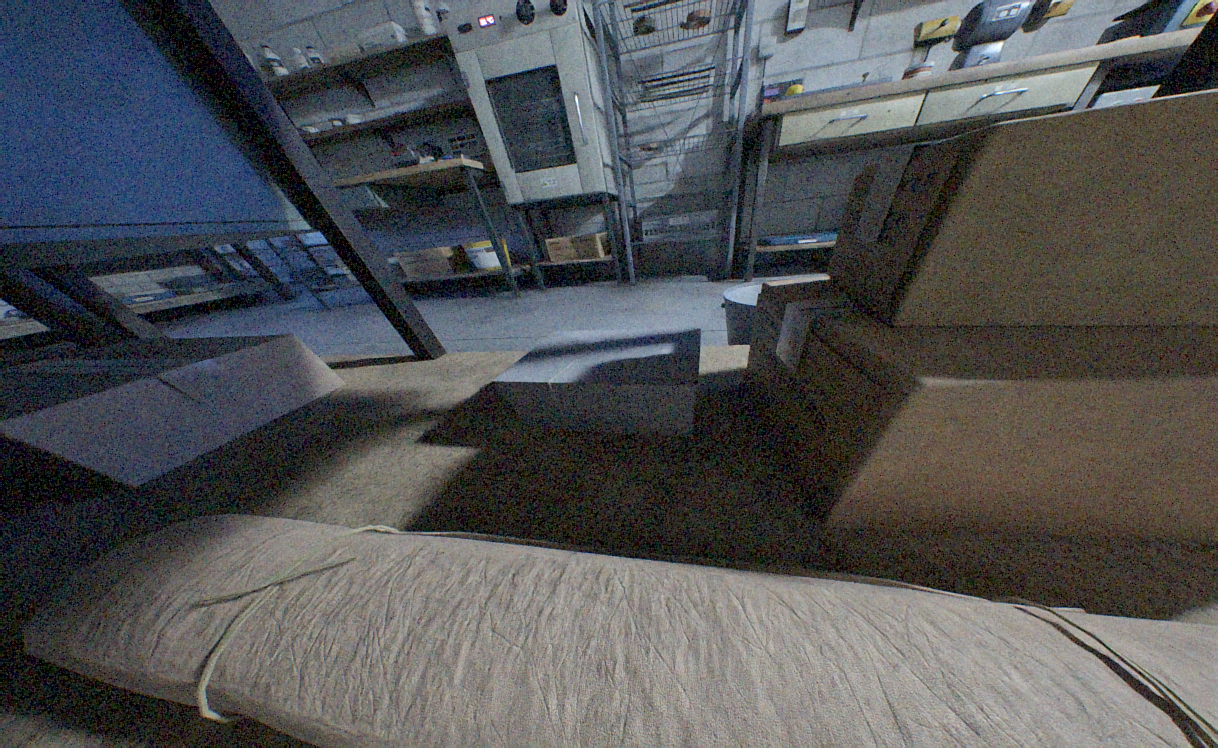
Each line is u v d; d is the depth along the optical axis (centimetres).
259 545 18.0
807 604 12.8
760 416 34.3
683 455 30.1
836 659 10.7
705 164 179.2
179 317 271.2
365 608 13.9
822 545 21.0
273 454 37.4
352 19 159.3
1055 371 12.3
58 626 15.6
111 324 69.1
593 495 26.8
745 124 164.7
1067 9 102.5
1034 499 17.4
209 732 15.7
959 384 12.4
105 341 73.1
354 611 13.9
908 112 112.6
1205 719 8.8
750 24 112.4
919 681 10.0
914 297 16.4
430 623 13.1
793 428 24.8
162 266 270.5
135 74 30.5
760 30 141.9
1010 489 17.0
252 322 211.9
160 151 31.9
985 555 19.4
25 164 25.4
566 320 136.2
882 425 14.9
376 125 178.4
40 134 26.0
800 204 185.8
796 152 141.0
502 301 188.5
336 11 158.2
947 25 109.1
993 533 20.5
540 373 32.1
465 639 12.5
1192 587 16.9
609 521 24.3
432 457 33.8
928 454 15.6
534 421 35.9
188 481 34.4
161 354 43.9
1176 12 99.1
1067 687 9.7
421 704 11.3
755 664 10.8
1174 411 12.5
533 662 11.6
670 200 194.4
